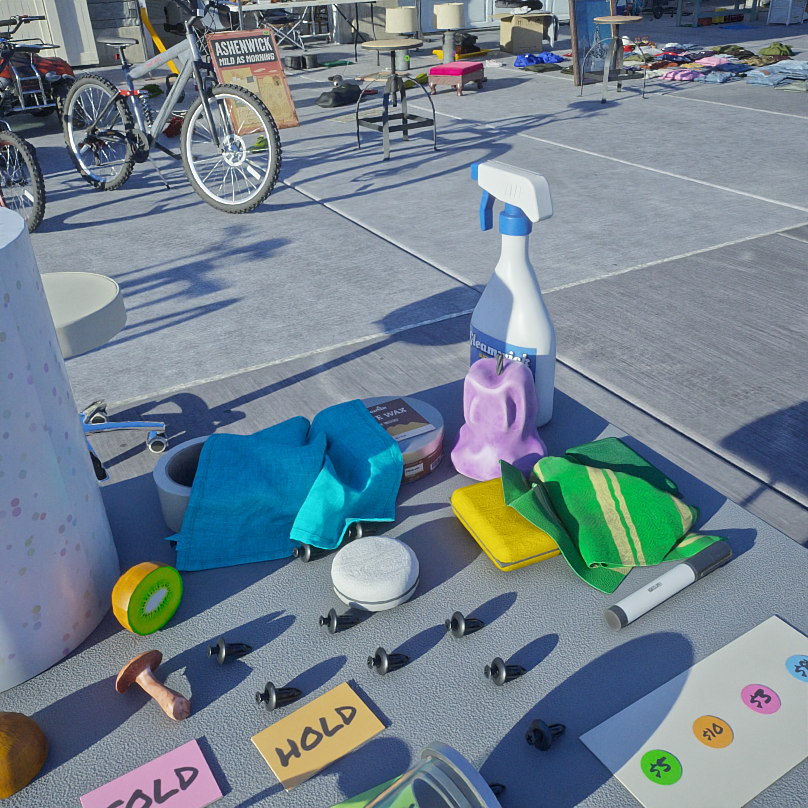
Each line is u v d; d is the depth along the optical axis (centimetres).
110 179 478.4
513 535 67.1
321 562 69.3
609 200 423.8
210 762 52.5
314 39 1280.3
